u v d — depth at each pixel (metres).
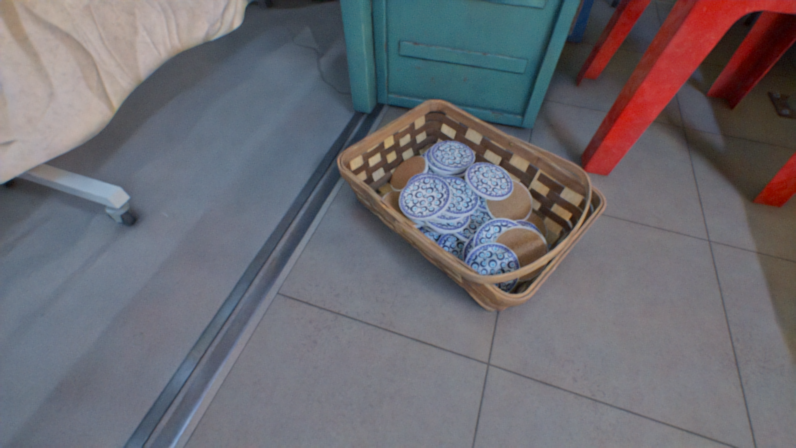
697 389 0.565
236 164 0.851
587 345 0.604
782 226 0.766
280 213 0.764
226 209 0.768
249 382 0.559
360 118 0.961
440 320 0.626
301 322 0.619
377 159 0.774
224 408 0.537
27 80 0.379
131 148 0.878
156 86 1.039
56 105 0.410
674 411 0.545
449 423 0.530
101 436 0.512
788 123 0.986
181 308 0.631
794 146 0.927
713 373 0.580
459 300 0.649
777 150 0.916
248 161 0.858
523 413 0.540
